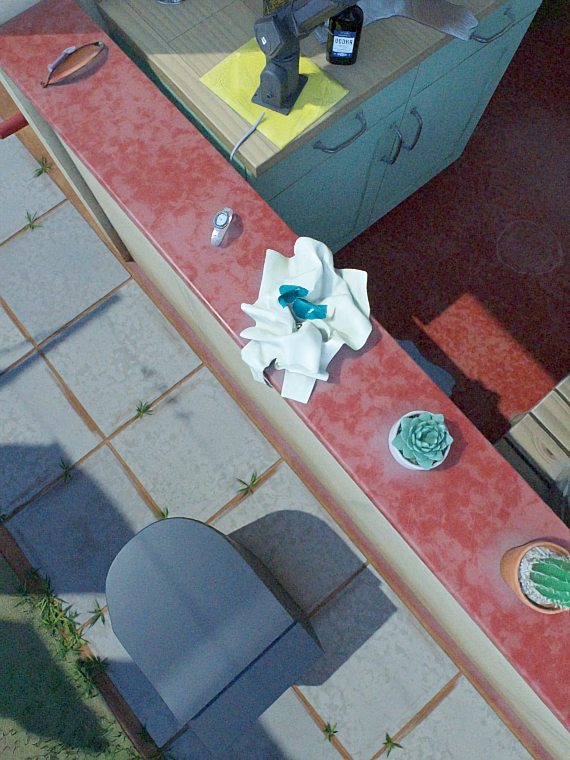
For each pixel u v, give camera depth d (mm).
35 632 1531
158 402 1709
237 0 994
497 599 683
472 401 1719
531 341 1773
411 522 706
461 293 1814
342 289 757
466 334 1777
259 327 758
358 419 741
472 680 1513
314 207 1327
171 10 987
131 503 1628
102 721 1461
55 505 1624
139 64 1059
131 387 1719
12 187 1904
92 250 1843
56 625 1539
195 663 1111
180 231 812
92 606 1551
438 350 1762
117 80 884
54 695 1489
